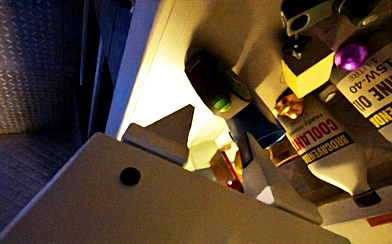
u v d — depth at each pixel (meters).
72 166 0.054
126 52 0.206
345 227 0.566
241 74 0.272
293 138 0.438
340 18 0.251
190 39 0.189
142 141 0.078
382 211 0.402
